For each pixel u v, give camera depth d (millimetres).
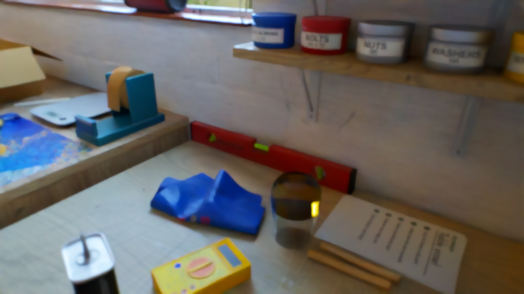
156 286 472
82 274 377
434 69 490
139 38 983
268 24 612
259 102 816
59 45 1256
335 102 704
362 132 692
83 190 753
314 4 618
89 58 1174
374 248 561
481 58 466
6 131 852
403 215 640
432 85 474
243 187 727
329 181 720
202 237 586
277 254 551
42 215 636
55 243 570
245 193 675
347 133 712
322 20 555
